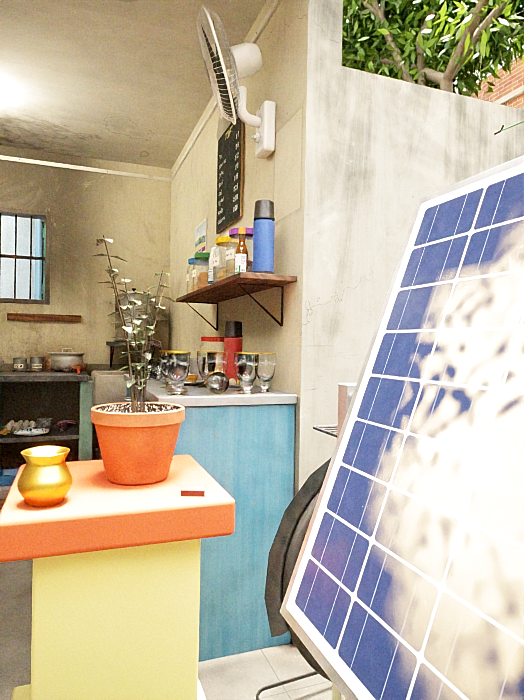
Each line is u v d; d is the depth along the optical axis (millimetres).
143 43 2398
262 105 1954
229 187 2491
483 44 5618
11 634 1763
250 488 1682
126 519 997
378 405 711
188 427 1605
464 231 680
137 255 4042
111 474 1167
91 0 2103
